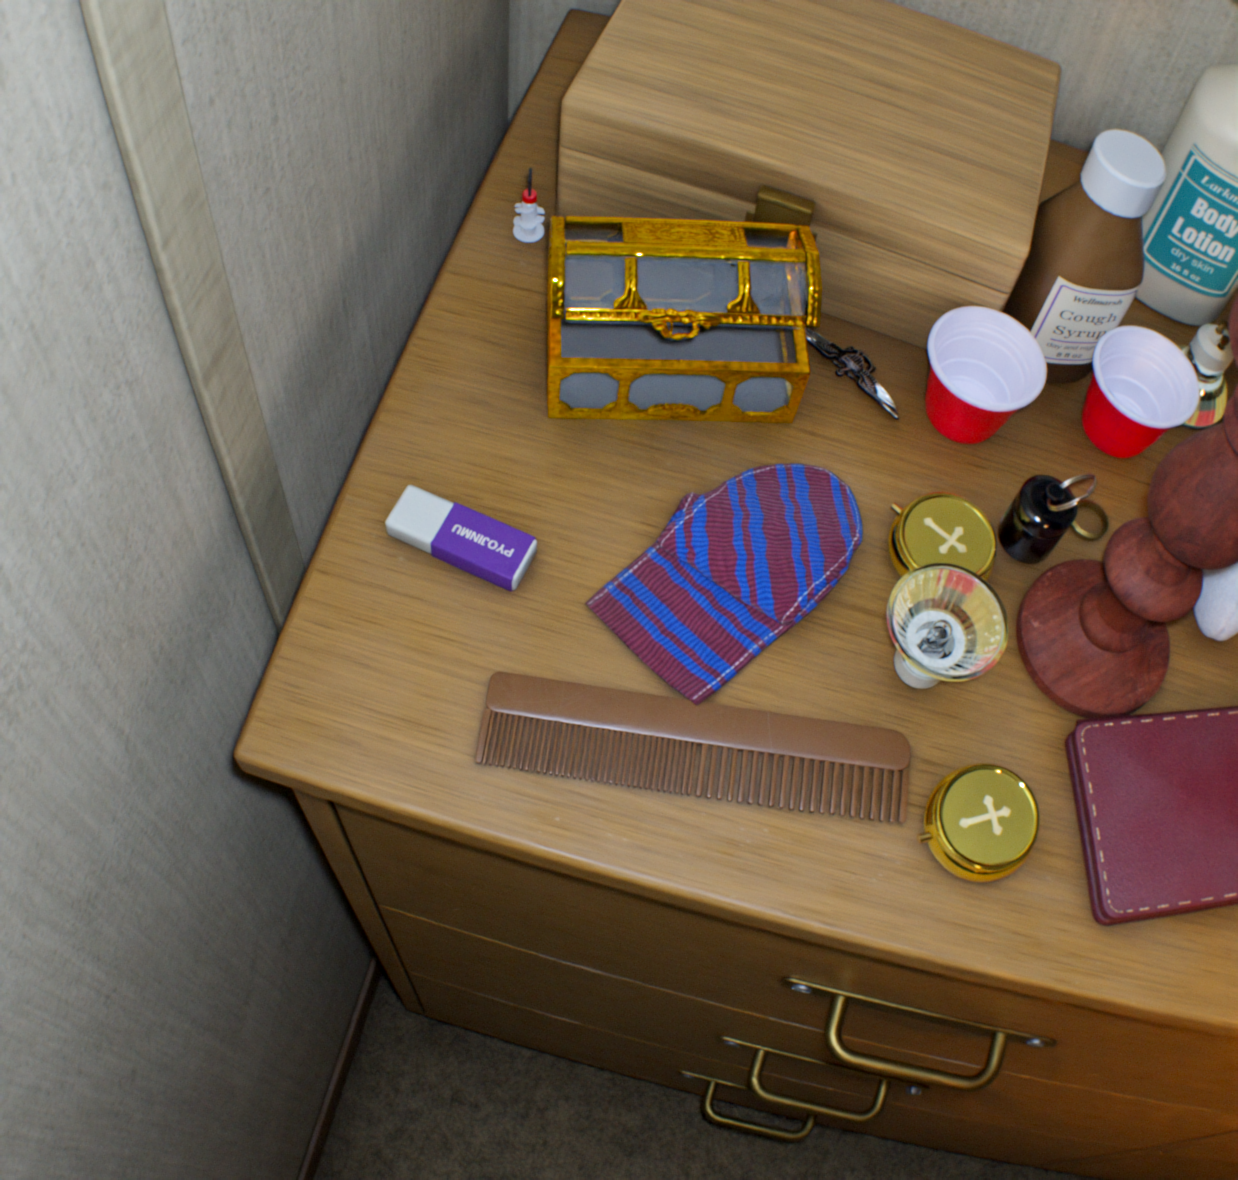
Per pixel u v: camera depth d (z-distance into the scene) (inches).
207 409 20.03
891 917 20.62
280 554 25.62
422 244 29.86
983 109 23.67
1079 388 25.25
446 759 21.44
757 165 22.76
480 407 24.30
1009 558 23.50
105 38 13.22
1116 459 24.57
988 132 23.39
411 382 24.47
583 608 22.69
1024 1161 45.31
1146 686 22.10
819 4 24.73
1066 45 26.36
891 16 24.73
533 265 25.78
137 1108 25.51
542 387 24.54
